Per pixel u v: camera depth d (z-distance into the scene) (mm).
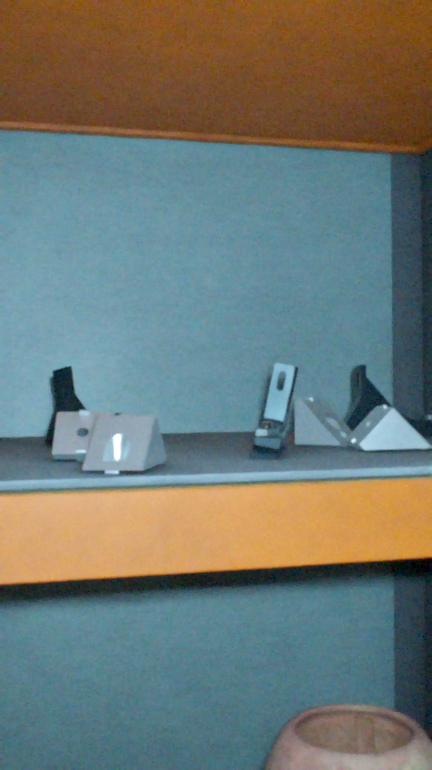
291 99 814
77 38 664
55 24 638
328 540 510
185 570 489
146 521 484
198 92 792
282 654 981
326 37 666
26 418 911
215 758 962
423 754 644
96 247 929
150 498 484
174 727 950
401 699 995
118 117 866
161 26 643
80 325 925
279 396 670
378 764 622
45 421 916
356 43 679
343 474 526
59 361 920
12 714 908
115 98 807
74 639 924
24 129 884
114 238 934
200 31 653
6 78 751
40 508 470
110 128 899
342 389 998
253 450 602
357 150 976
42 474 511
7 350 906
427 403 990
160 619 946
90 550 476
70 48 684
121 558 480
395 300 993
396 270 993
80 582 925
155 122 884
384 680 1012
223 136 928
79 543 475
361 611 1004
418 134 934
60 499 472
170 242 949
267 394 976
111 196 933
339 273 997
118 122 882
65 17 625
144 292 942
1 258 905
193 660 956
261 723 975
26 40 667
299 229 985
